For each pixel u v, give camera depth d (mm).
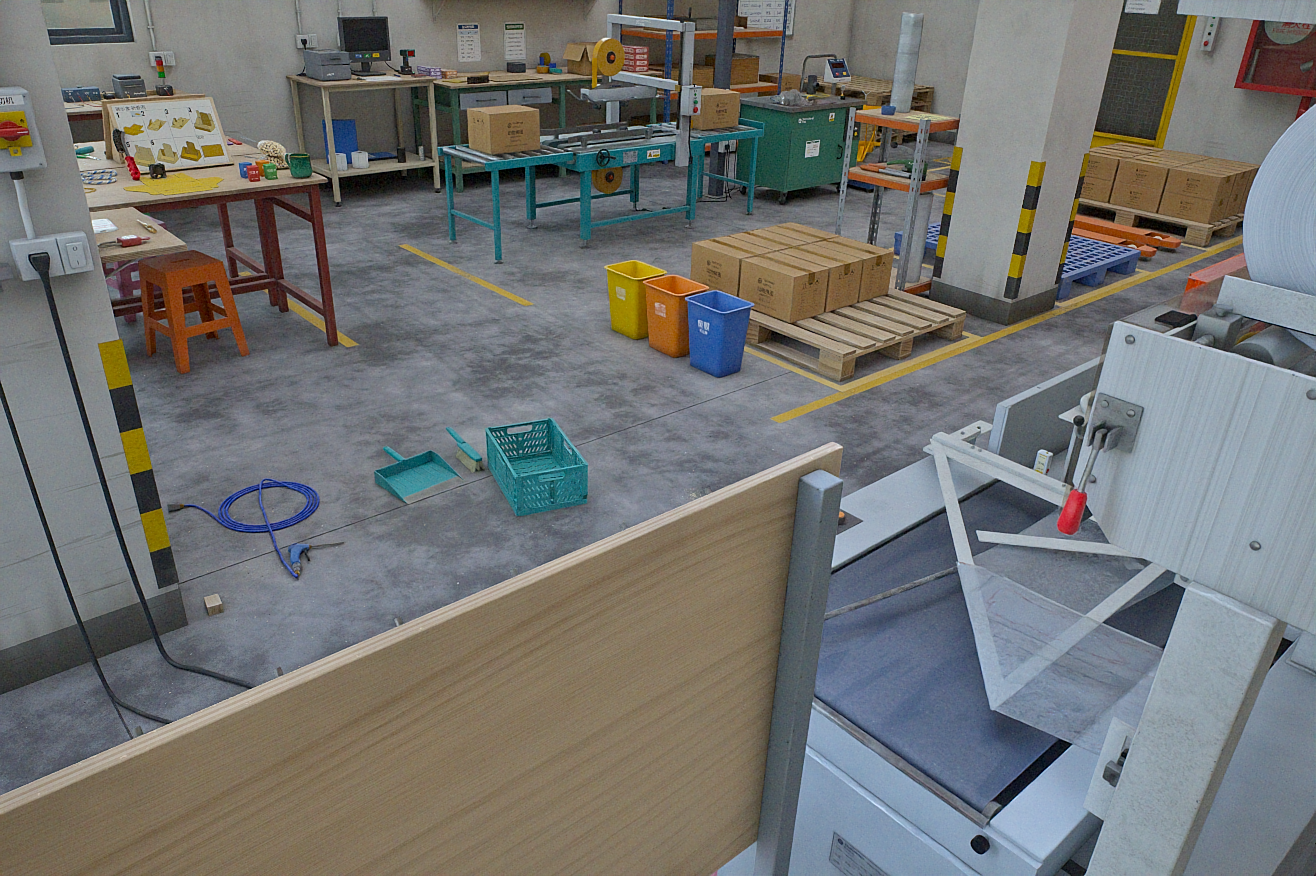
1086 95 4881
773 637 799
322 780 534
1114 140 9053
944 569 1786
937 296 5502
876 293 5127
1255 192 918
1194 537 933
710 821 845
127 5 6306
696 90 6219
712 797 831
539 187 7840
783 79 9705
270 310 5069
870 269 5010
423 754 579
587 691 662
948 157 9630
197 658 2619
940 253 5406
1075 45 4636
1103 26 4742
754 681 805
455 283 5567
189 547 3091
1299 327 903
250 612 2805
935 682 1506
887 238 6771
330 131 6829
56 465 2354
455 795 612
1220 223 6925
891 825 1383
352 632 2740
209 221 6600
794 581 772
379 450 3720
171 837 483
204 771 481
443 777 598
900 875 1398
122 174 4242
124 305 4548
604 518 3331
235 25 6720
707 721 780
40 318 2214
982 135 5021
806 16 10304
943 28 10009
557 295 5435
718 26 7190
